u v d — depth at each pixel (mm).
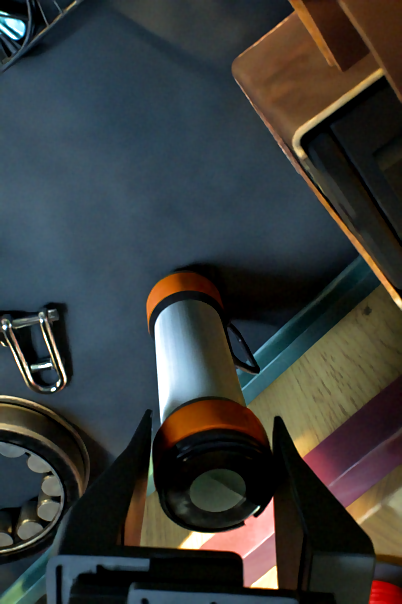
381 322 470
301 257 404
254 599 196
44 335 396
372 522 399
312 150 222
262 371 423
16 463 454
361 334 479
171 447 265
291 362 422
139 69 342
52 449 418
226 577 203
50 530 453
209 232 389
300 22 313
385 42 161
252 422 273
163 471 263
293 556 236
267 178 377
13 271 387
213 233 390
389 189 232
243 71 315
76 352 418
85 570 208
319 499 236
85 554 207
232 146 366
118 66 340
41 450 418
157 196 375
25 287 393
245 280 407
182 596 196
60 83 341
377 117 219
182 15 332
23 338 409
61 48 333
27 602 496
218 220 386
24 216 372
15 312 400
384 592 406
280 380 522
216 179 374
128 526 230
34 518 453
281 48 301
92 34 332
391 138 223
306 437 460
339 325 505
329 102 215
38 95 343
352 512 405
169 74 345
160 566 206
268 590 198
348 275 411
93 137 356
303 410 479
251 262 402
